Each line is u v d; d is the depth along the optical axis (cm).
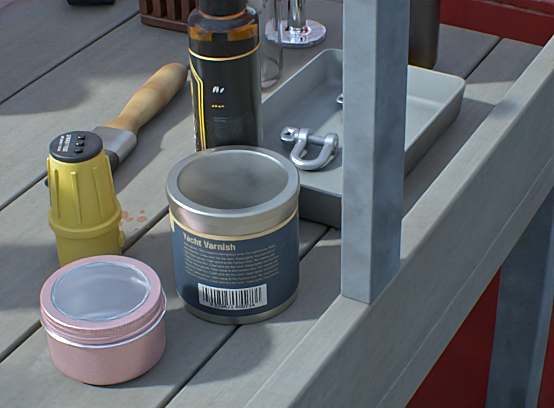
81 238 82.9
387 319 70.1
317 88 106.6
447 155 97.8
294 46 115.2
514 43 115.5
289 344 78.2
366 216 63.8
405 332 73.9
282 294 80.2
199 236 76.6
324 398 64.2
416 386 79.3
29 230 90.2
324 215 88.7
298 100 104.1
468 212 79.3
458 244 79.2
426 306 76.4
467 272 83.0
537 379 130.8
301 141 97.4
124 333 72.8
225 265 77.2
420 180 94.7
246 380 75.4
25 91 109.8
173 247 80.2
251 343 78.4
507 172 85.7
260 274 78.0
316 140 97.5
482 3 131.0
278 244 77.7
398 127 63.4
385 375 72.6
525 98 87.1
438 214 74.5
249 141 83.2
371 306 67.1
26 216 91.9
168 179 78.7
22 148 100.9
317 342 64.4
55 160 81.0
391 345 72.1
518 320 124.4
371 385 70.7
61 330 73.0
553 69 91.1
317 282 83.8
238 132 82.3
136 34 119.4
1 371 76.6
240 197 76.9
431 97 104.1
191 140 101.0
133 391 74.8
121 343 72.9
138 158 98.8
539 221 116.8
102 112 105.8
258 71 81.4
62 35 119.8
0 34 120.7
